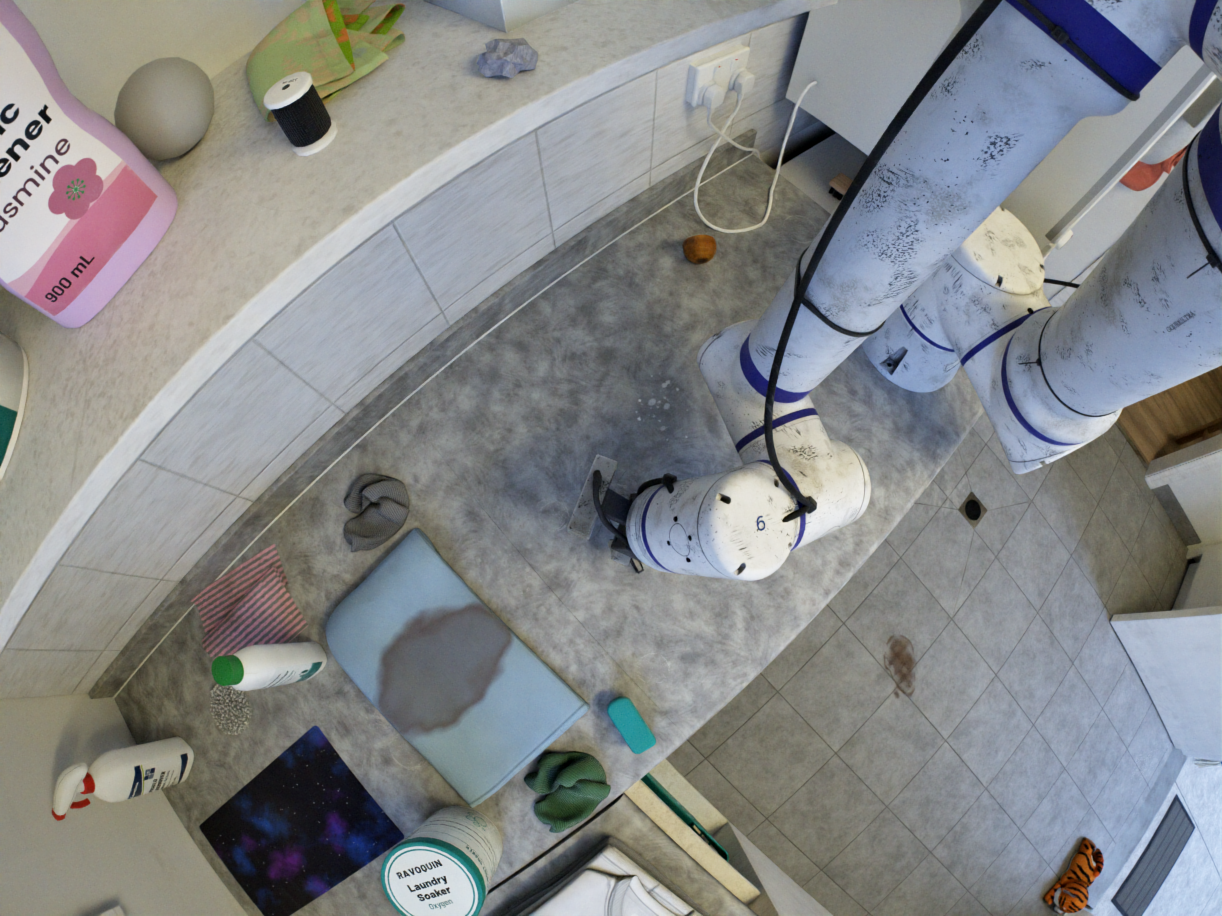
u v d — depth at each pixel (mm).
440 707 641
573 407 775
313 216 204
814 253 337
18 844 293
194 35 214
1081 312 307
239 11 224
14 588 160
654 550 533
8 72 81
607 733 662
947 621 1541
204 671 672
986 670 1492
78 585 465
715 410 772
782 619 697
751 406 543
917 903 1281
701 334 804
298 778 634
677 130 722
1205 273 148
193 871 542
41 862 308
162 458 481
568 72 226
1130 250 215
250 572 713
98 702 608
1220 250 130
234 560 716
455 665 661
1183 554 1558
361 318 595
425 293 649
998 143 201
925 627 1539
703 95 642
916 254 295
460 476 751
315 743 650
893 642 1531
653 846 619
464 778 618
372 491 708
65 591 448
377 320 620
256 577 711
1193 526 1491
